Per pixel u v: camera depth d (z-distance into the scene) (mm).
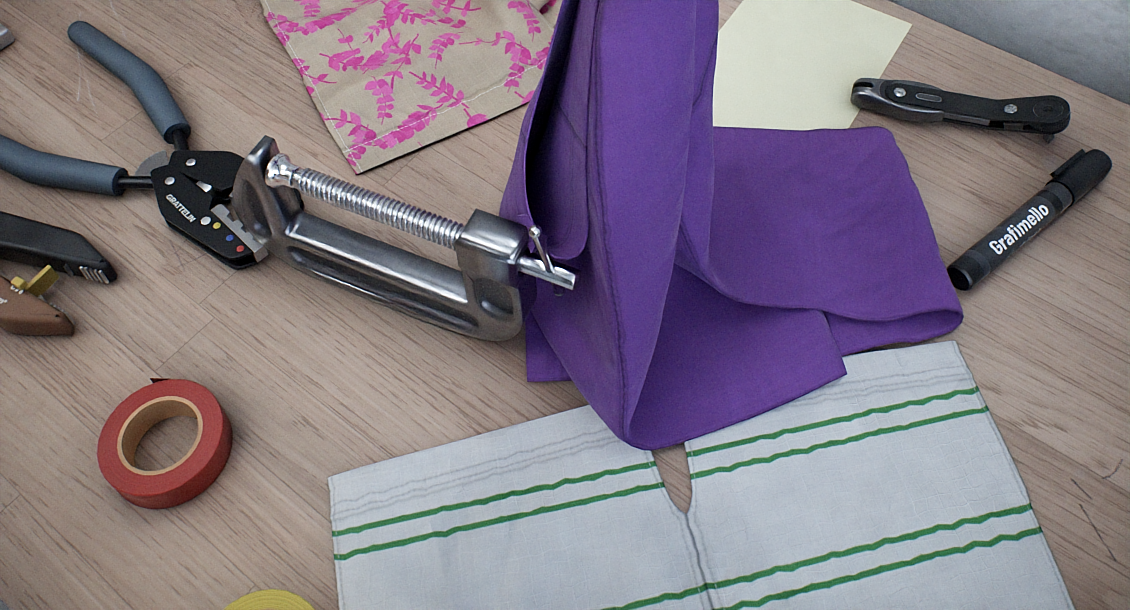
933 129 651
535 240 434
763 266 561
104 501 496
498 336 533
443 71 672
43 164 611
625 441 498
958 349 546
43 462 509
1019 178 625
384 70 672
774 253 566
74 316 564
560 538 480
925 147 641
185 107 666
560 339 522
